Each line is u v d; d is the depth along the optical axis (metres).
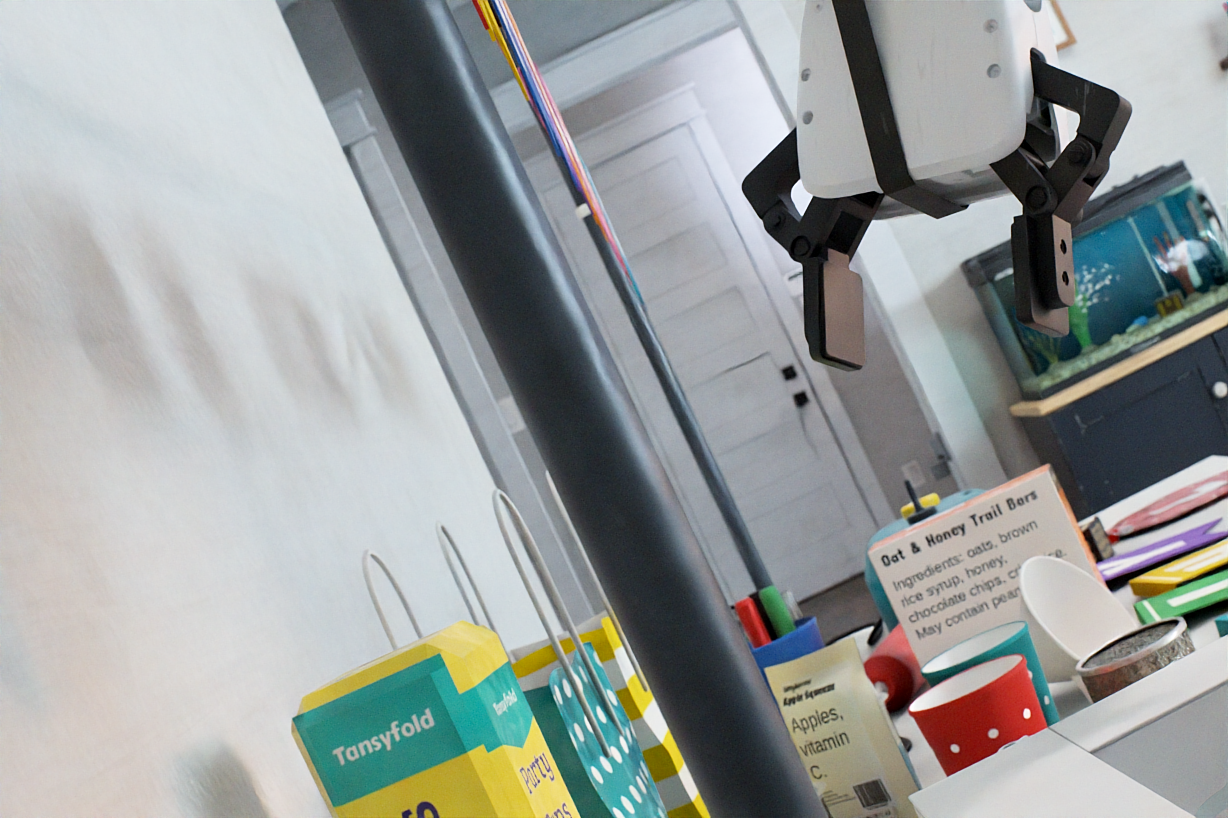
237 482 1.100
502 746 0.787
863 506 9.640
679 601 0.367
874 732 1.160
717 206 9.783
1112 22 4.418
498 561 2.002
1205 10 4.407
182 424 1.041
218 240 1.359
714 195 9.788
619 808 0.955
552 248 0.377
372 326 1.900
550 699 0.947
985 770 0.665
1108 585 1.648
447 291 6.789
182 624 0.877
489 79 7.890
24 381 0.816
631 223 9.816
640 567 0.367
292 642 1.053
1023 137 0.694
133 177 1.189
